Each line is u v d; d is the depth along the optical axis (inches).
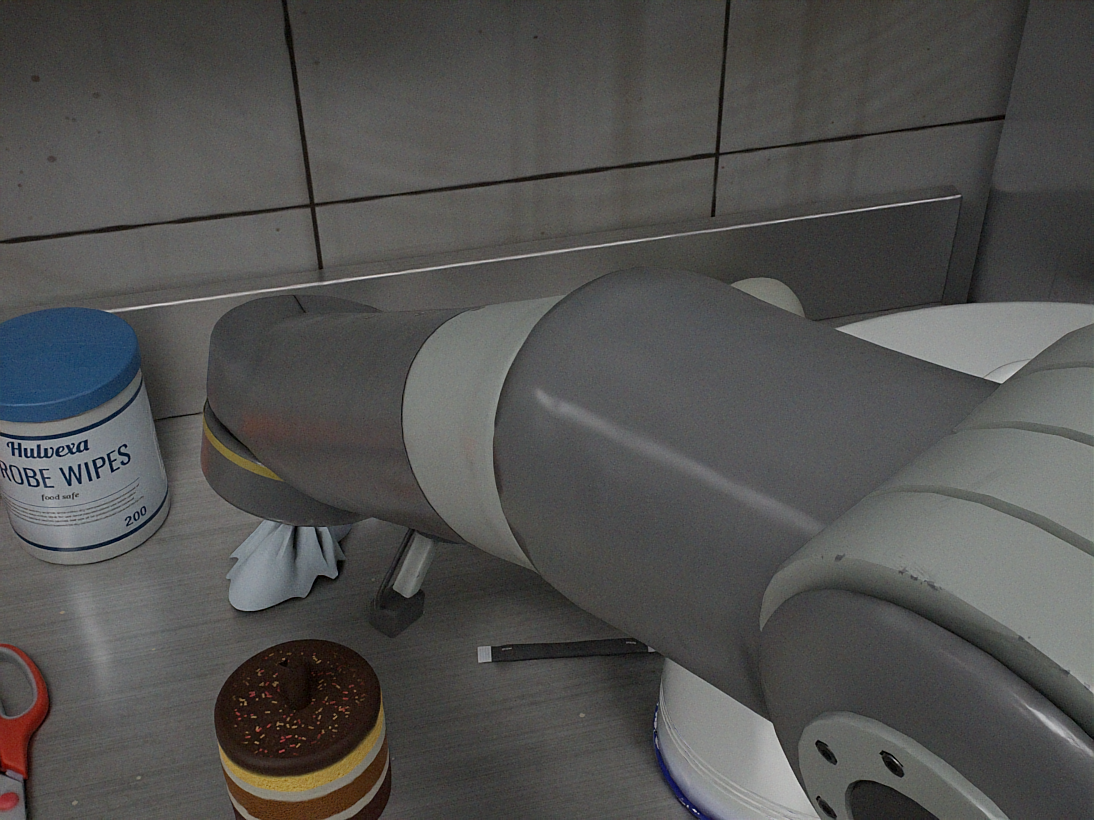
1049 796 7.54
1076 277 38.51
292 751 27.24
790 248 42.19
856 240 42.62
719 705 27.28
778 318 11.91
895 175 42.69
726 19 38.22
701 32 38.27
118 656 33.22
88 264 38.01
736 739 27.35
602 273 41.08
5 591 35.00
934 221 42.90
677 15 37.80
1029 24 38.94
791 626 9.06
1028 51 39.17
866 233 42.55
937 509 8.53
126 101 35.59
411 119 37.72
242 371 21.01
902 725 8.25
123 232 37.69
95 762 30.79
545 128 38.85
